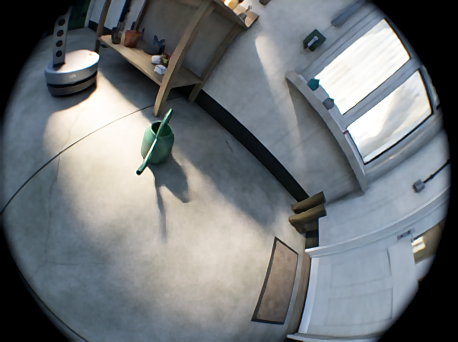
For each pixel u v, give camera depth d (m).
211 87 1.117
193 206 0.758
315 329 0.512
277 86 0.904
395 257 0.407
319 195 1.108
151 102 0.943
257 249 0.851
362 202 0.907
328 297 0.678
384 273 0.419
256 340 0.467
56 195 0.344
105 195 0.508
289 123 1.042
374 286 0.420
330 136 0.935
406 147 0.550
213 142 1.123
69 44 0.564
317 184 1.247
